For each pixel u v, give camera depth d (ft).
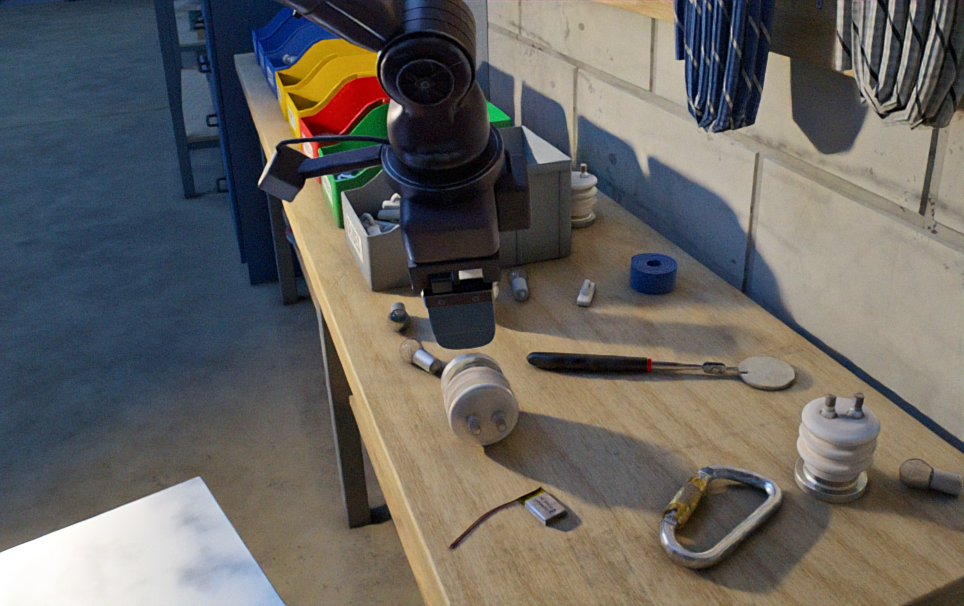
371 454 4.303
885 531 1.829
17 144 13.159
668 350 2.594
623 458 2.116
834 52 2.312
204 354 7.106
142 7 28.044
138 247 9.236
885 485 1.974
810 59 2.412
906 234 2.254
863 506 1.910
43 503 5.318
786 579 1.716
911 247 2.243
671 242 3.348
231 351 7.150
